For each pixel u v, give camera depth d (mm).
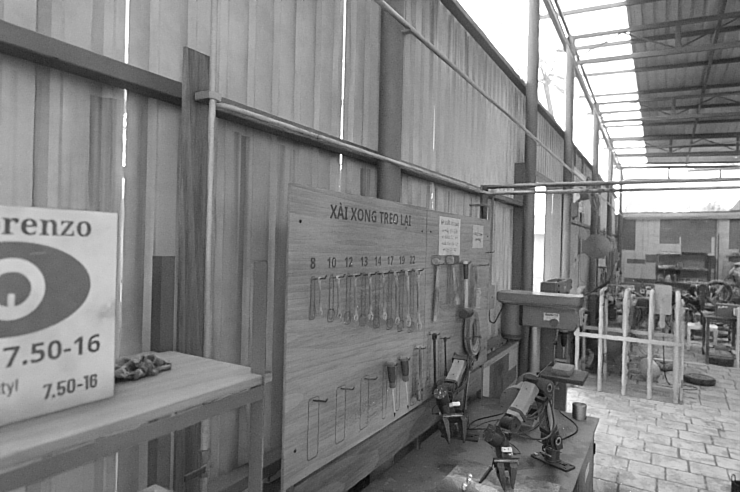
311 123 1983
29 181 1089
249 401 906
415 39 2738
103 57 1149
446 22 3115
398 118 2189
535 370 3328
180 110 1440
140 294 1345
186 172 1238
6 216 657
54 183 1140
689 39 6475
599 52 7061
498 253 4237
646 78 7865
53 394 713
